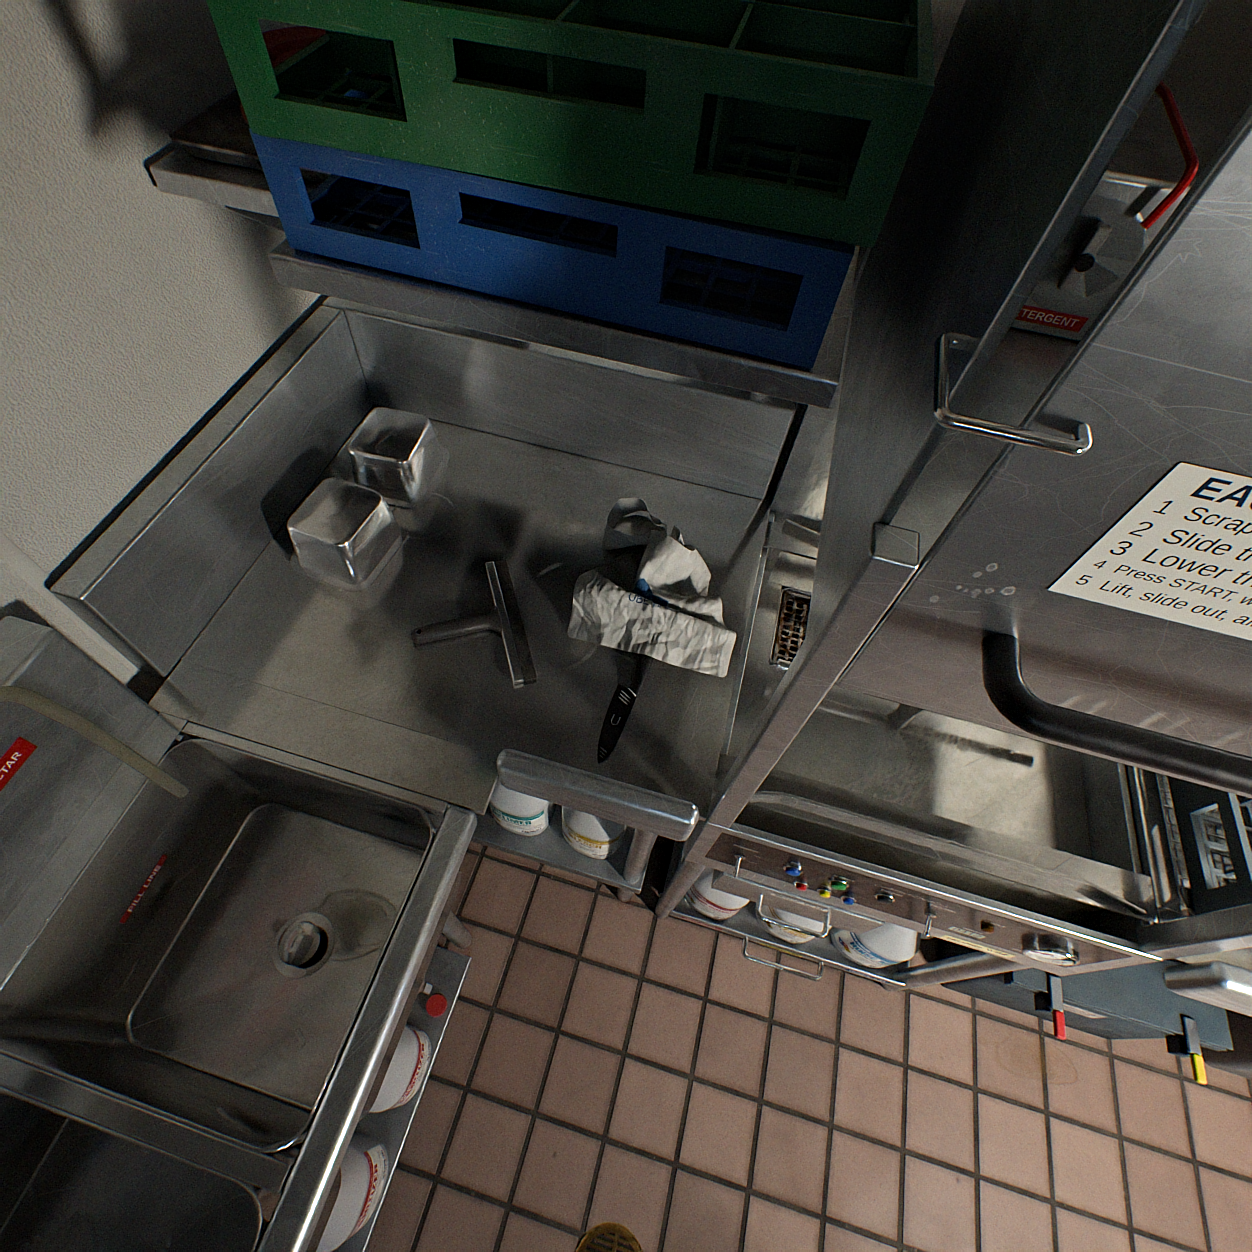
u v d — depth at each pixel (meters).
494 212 0.673
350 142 0.518
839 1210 1.387
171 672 1.130
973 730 1.170
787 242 0.490
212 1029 1.030
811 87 0.418
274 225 0.980
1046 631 0.453
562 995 1.574
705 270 0.632
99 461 0.898
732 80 0.425
